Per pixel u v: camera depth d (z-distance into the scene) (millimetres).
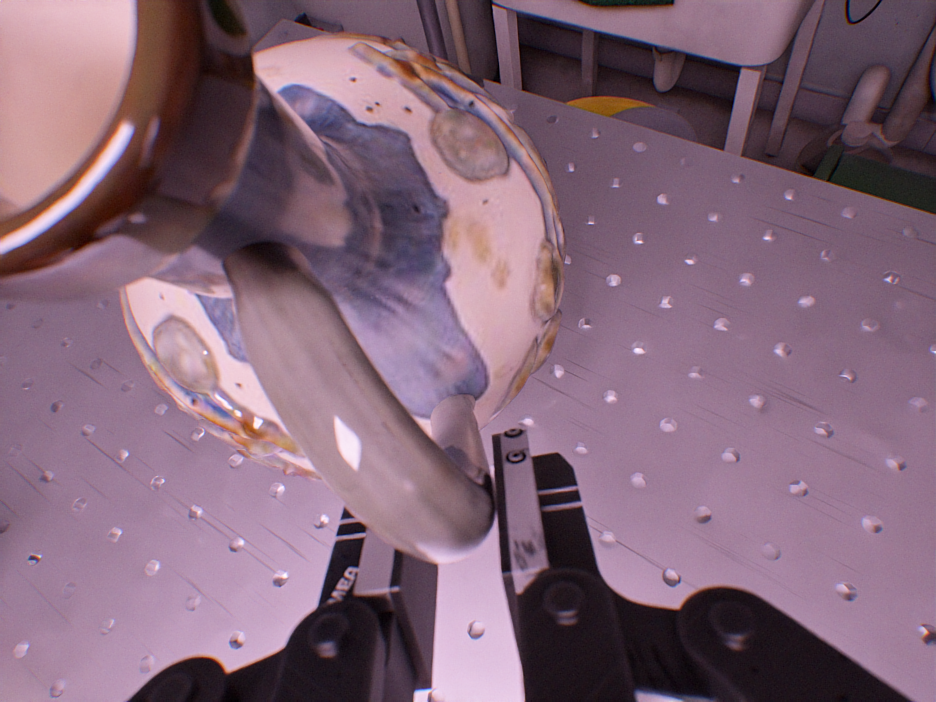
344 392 73
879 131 1477
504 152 192
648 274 544
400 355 179
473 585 448
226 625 464
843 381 472
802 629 67
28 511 536
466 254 180
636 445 476
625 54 1754
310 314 77
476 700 414
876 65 1415
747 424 469
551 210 207
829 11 1379
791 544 427
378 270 153
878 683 61
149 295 187
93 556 507
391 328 171
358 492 73
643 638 75
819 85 1529
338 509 491
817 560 420
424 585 100
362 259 140
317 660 75
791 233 539
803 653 65
